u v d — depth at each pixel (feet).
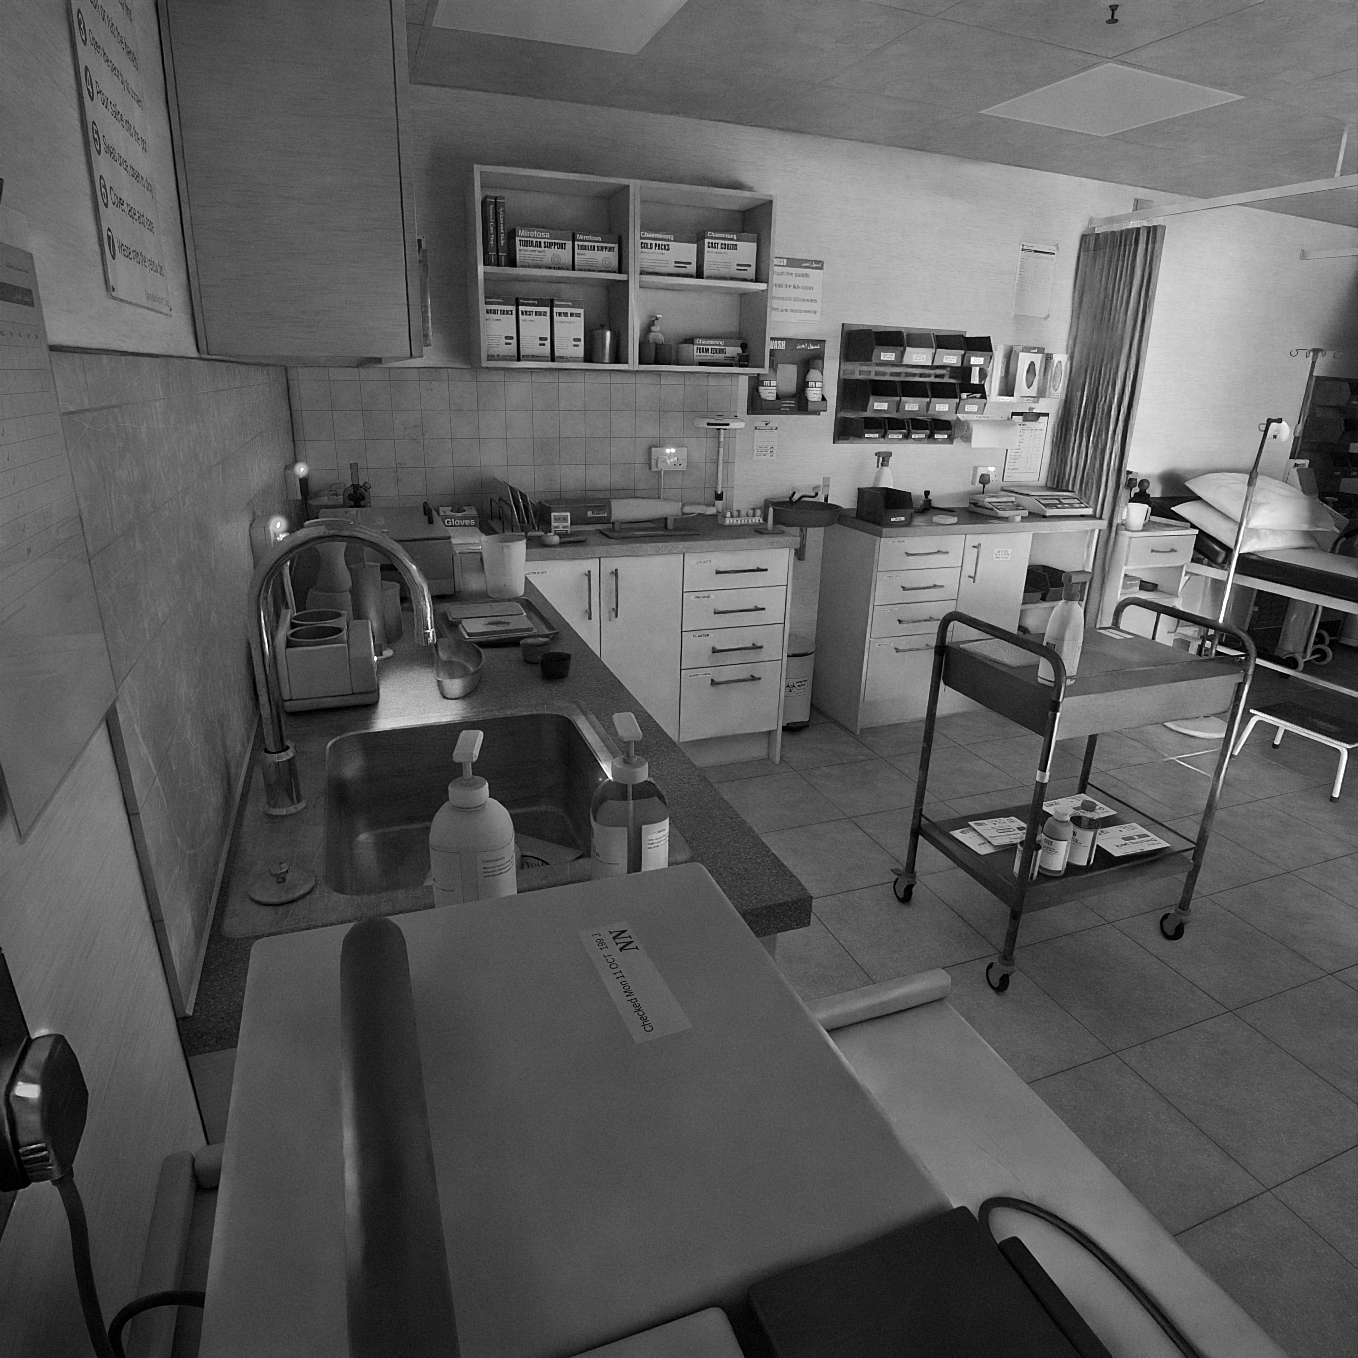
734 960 1.209
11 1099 1.009
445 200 9.201
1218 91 8.072
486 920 1.283
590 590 9.196
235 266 3.751
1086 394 12.330
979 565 11.741
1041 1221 1.571
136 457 2.448
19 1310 1.233
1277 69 7.399
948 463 12.602
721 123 9.929
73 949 1.664
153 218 2.998
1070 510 12.145
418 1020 1.079
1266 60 7.216
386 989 0.883
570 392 10.332
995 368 12.057
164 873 2.306
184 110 3.493
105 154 2.386
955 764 11.120
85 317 2.148
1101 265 11.806
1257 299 13.689
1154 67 7.586
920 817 7.760
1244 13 6.328
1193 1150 5.453
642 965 1.192
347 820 4.280
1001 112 9.158
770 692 10.613
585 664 5.369
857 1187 0.864
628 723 2.795
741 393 11.127
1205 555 13.023
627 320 9.494
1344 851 9.141
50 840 1.613
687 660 10.055
